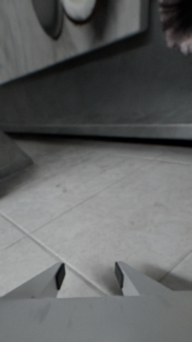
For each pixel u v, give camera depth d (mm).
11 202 305
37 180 351
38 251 202
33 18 401
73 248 194
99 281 157
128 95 382
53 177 345
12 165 389
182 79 305
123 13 287
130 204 230
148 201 226
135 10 275
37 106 615
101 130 388
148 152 336
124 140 414
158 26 286
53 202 275
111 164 332
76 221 228
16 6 413
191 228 179
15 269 189
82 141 480
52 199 283
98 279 159
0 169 379
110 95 410
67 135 562
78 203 258
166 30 237
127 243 183
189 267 149
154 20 285
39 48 438
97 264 171
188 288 136
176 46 241
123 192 254
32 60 476
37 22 401
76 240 202
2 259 205
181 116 300
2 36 499
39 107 610
